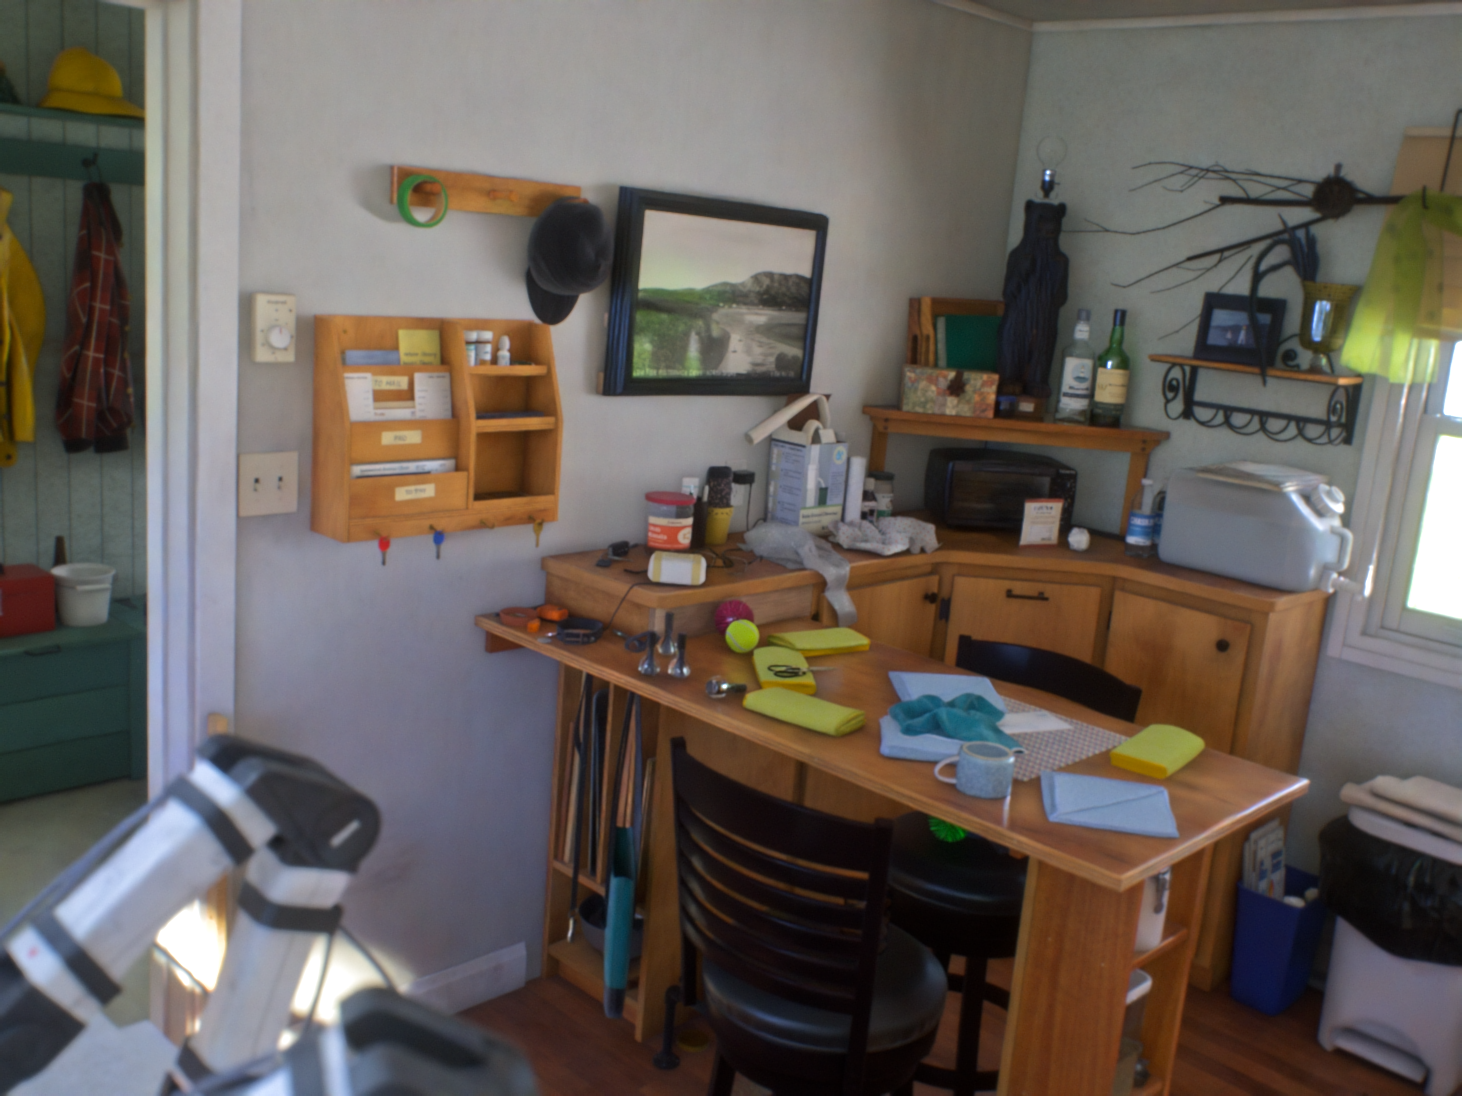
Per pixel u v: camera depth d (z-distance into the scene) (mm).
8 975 976
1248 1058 3214
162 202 2381
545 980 3288
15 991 945
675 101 3046
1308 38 3403
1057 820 2108
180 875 1009
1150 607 3428
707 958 2246
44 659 3949
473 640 2957
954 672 2834
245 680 2597
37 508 4211
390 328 2654
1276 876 3496
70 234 4116
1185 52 3621
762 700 2482
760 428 3337
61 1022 963
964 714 2450
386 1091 646
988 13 3733
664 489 3266
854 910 1976
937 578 3479
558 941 3296
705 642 2893
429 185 2575
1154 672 3437
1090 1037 2228
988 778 2169
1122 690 2692
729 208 3136
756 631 2830
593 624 2904
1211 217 3615
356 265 2583
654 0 2947
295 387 2546
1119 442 3751
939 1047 3151
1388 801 3126
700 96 3094
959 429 3738
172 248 2392
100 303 4065
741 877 2050
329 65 2464
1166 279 3716
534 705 3117
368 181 2565
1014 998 2323
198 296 2372
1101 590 3496
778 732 2397
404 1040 713
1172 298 3710
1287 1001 3435
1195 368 3678
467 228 2736
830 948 2001
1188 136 3637
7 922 3335
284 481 2563
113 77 3898
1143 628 3446
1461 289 3157
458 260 2737
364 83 2519
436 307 2723
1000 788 2178
